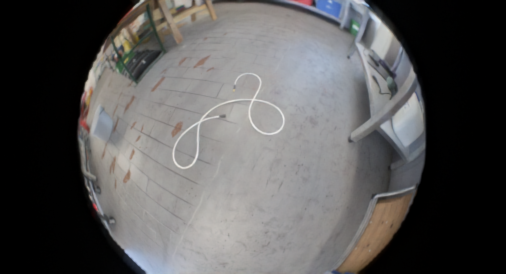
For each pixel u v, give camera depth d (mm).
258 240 430
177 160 546
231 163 547
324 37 969
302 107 640
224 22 1025
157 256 311
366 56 553
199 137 584
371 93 415
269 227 453
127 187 468
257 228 452
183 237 413
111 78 920
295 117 620
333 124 611
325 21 1277
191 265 339
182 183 511
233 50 801
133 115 635
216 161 549
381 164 523
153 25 509
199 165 542
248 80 695
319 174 528
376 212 359
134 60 782
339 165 539
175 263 322
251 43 834
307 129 600
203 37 903
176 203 476
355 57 896
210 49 816
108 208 338
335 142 578
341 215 448
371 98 412
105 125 498
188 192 499
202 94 666
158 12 459
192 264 344
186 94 669
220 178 525
